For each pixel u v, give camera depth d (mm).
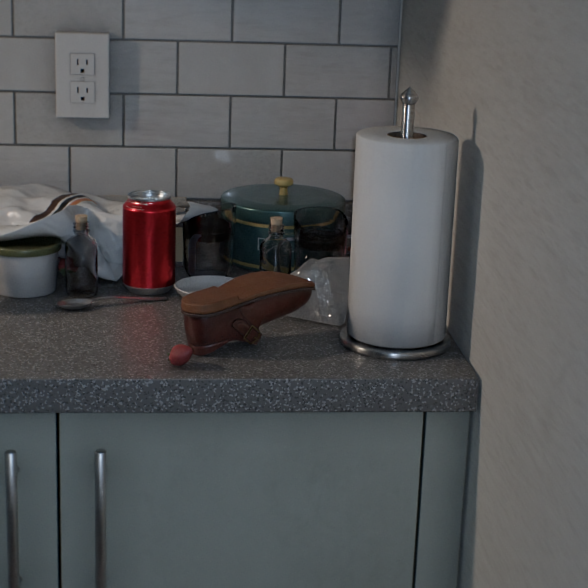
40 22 1945
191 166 2025
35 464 1508
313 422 1526
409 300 1537
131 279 1740
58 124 1988
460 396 1507
